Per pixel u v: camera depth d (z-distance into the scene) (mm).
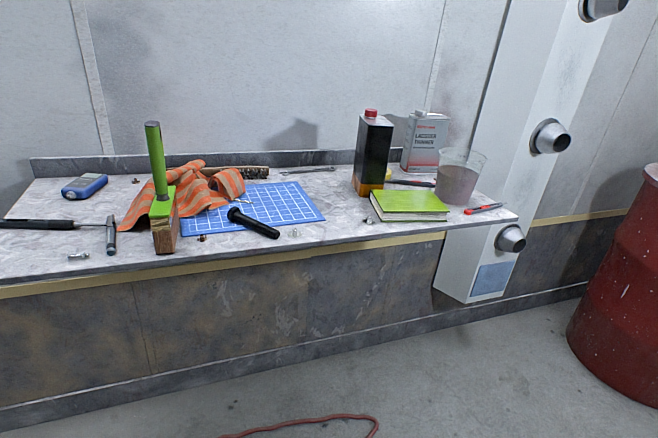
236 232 750
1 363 1104
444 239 1515
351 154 1147
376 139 879
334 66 1027
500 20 1135
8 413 1184
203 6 857
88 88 856
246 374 1478
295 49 971
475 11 1093
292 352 1510
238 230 755
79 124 884
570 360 1705
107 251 639
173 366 1340
